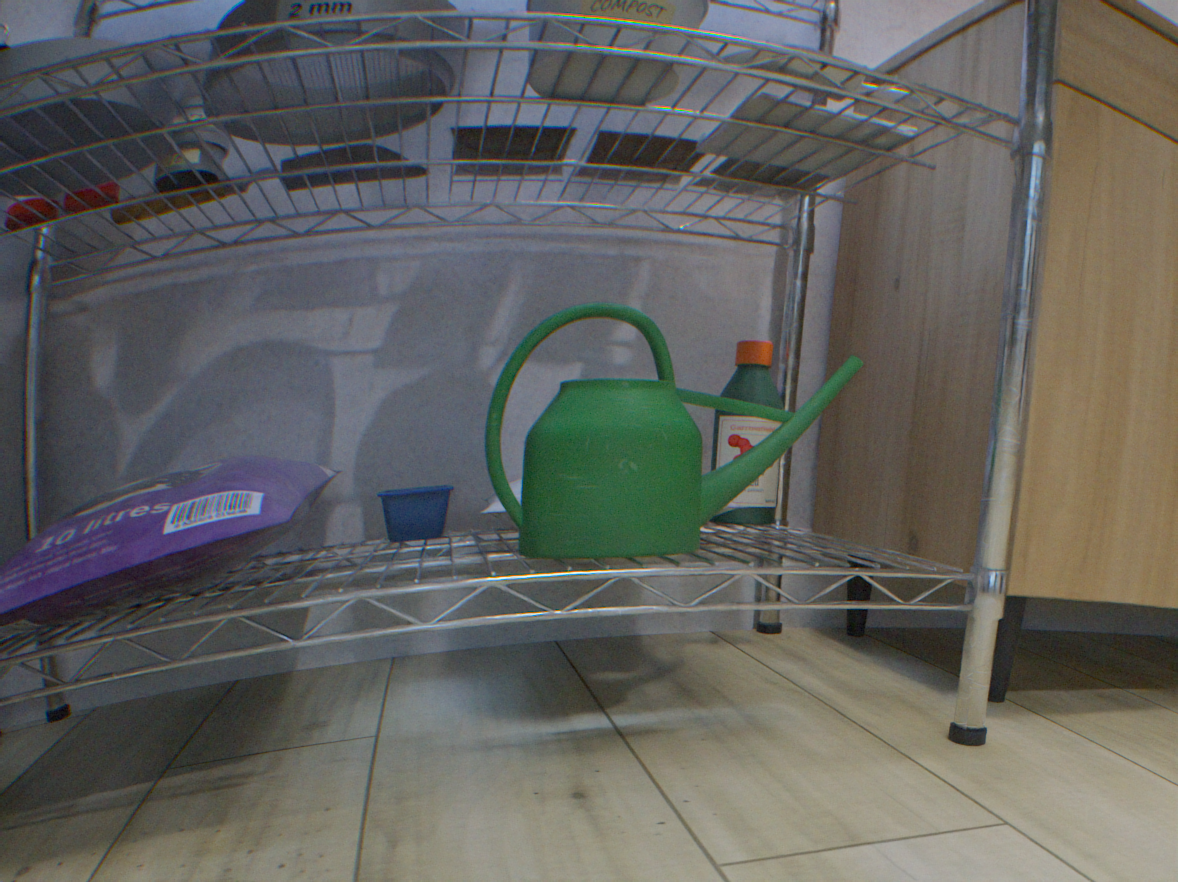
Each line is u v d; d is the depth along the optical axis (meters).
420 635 0.815
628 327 0.775
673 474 0.501
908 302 0.714
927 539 0.765
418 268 0.630
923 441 0.740
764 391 0.780
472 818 0.460
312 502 0.550
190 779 0.478
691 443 0.504
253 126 0.308
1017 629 0.753
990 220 0.579
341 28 0.241
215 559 0.370
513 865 0.414
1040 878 0.455
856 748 0.624
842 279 0.815
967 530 0.707
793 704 0.716
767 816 0.497
